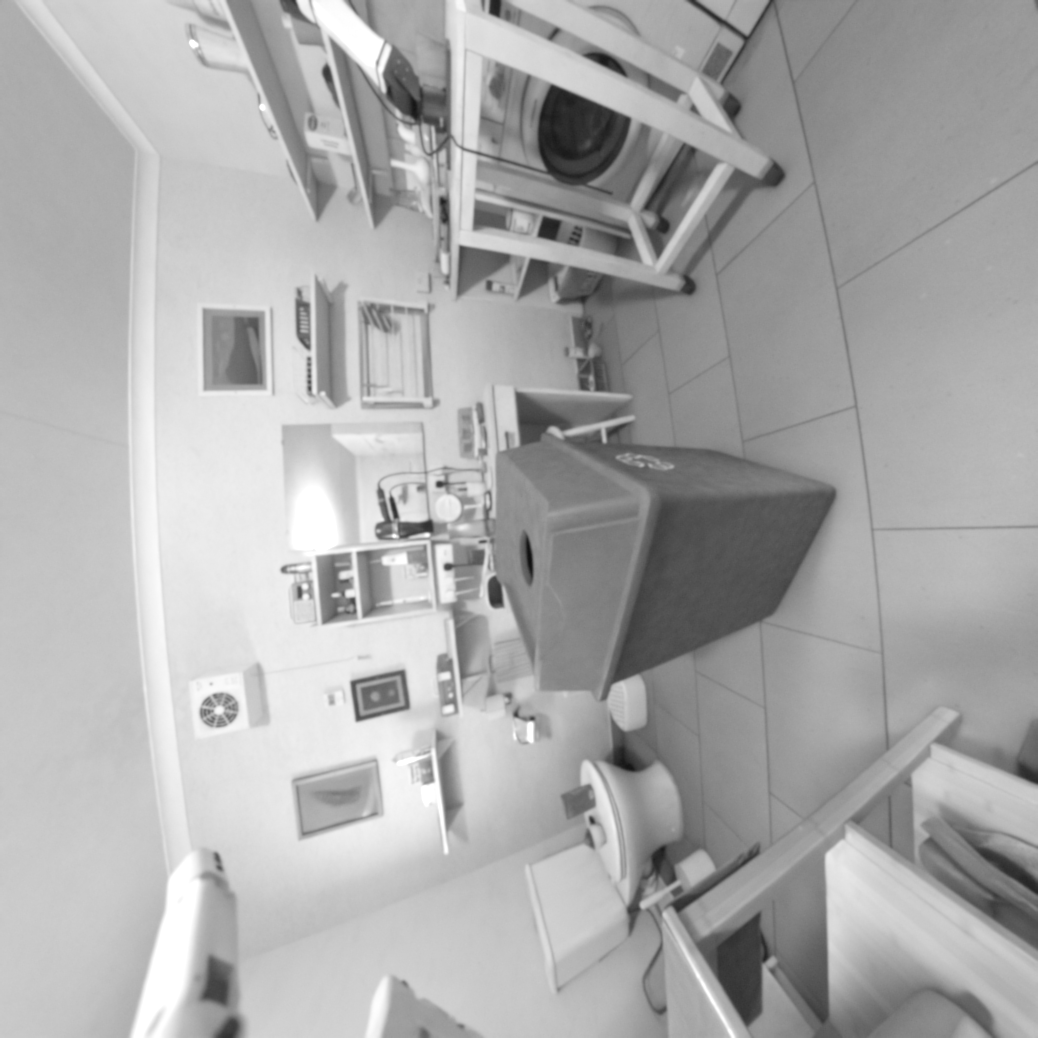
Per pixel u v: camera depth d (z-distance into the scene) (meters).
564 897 1.184
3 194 0.736
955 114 0.443
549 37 0.712
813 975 0.757
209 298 1.239
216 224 1.257
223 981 0.056
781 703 0.845
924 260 0.503
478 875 1.436
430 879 1.390
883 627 0.612
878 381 0.590
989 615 0.467
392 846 1.348
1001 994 0.234
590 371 1.767
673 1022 0.281
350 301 1.435
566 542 0.441
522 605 0.780
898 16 0.483
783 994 0.781
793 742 0.812
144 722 1.038
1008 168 0.403
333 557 1.349
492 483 1.200
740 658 0.979
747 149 0.647
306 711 1.277
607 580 0.487
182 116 1.088
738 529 0.571
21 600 0.742
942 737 0.470
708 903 0.302
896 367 0.560
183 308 1.205
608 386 1.657
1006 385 0.433
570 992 0.995
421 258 1.561
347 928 1.234
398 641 1.425
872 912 0.329
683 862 1.137
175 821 1.079
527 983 1.029
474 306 1.642
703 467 0.709
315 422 1.361
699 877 1.085
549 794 1.617
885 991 0.315
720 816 1.080
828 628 0.719
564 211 1.204
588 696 1.727
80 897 0.773
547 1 0.580
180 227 1.211
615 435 1.639
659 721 1.430
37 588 0.779
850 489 0.657
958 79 0.433
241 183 1.296
